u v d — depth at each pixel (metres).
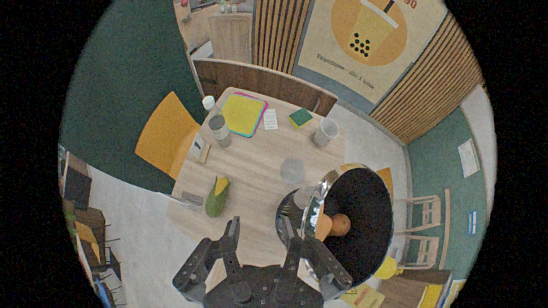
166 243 0.811
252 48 1.351
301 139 0.556
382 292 0.714
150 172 0.511
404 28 0.385
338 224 0.307
